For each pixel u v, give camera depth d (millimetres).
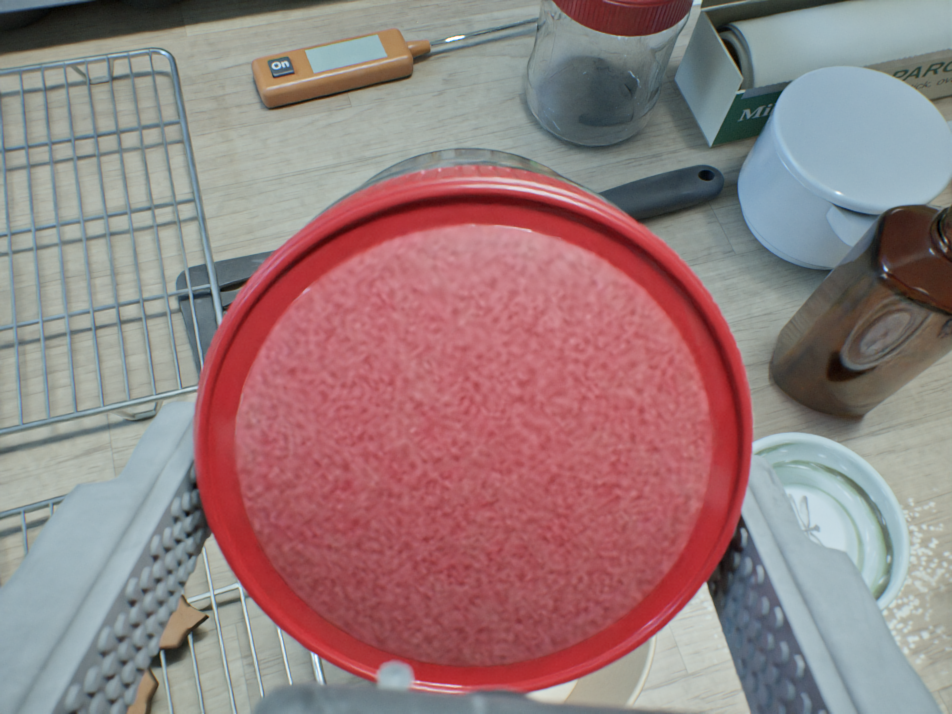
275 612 126
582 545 125
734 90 482
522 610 128
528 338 115
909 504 428
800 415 446
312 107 516
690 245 490
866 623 109
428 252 111
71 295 446
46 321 420
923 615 403
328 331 114
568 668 132
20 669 88
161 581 116
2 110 497
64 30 529
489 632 129
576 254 112
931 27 506
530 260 112
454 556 125
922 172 434
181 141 497
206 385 115
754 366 457
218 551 393
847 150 437
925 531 422
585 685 360
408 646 130
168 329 442
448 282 113
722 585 134
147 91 512
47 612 95
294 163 496
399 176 128
